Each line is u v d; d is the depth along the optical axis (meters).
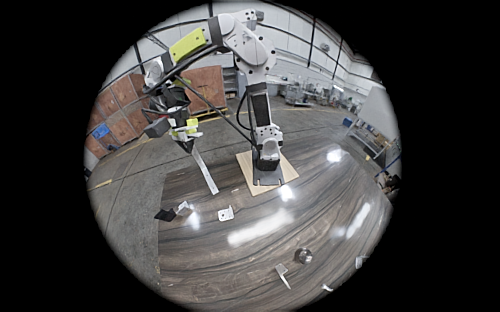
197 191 0.329
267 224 0.246
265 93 0.164
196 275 0.134
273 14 1.541
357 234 0.145
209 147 1.665
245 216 0.267
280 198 0.302
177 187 0.338
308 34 2.326
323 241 0.176
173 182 0.354
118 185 1.000
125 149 1.986
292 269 0.141
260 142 0.273
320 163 0.401
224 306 0.075
